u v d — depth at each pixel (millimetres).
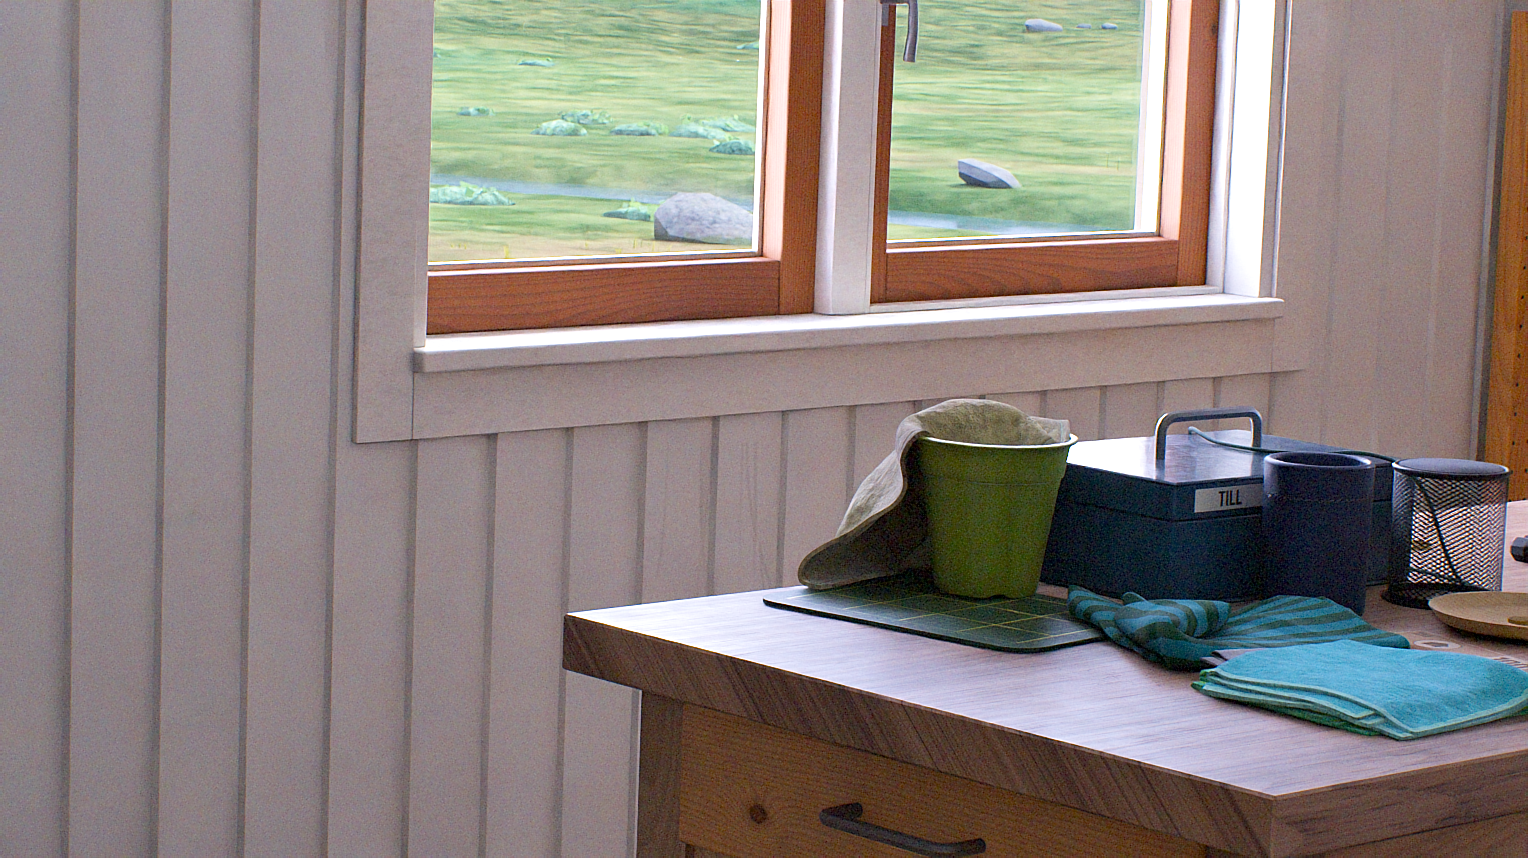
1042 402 3833
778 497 3621
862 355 3649
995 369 3768
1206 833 2178
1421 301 4194
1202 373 3965
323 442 3271
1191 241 4045
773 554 3626
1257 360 4019
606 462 3469
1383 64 4103
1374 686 2358
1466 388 4264
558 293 3499
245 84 3175
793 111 3657
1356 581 2685
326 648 3298
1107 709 2357
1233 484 2722
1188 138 4022
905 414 3706
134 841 3188
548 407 3408
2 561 3073
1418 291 4189
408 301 3293
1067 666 2486
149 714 3190
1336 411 4124
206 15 3134
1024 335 3788
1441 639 2624
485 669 3414
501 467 3391
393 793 3367
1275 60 3990
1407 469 2744
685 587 3549
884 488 2751
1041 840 2325
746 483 3583
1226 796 2165
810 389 3611
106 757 3160
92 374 3106
